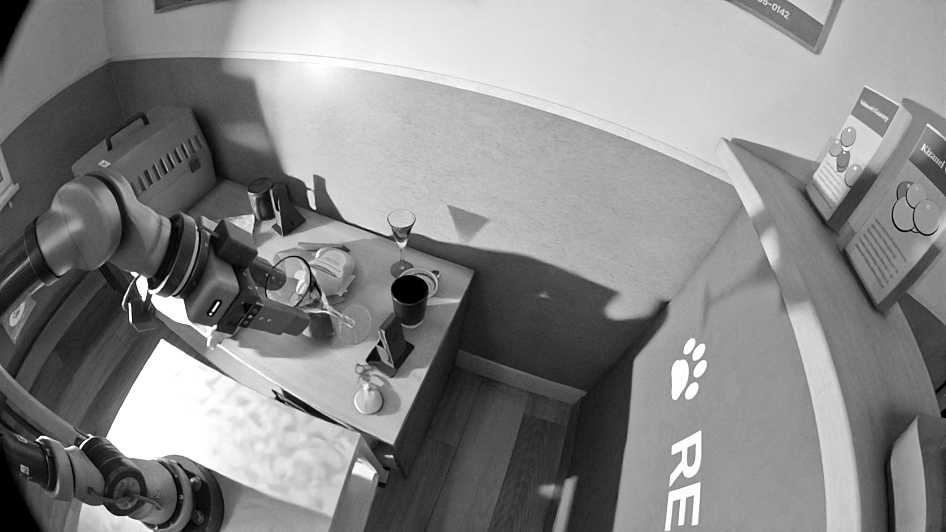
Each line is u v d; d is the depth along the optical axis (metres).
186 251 0.188
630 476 0.593
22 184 0.453
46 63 0.382
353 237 0.884
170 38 0.630
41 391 0.543
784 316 0.357
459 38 0.526
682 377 0.576
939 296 0.428
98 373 0.782
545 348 1.046
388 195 0.817
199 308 0.199
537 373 1.161
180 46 0.646
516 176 0.685
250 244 0.248
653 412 0.630
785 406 0.296
